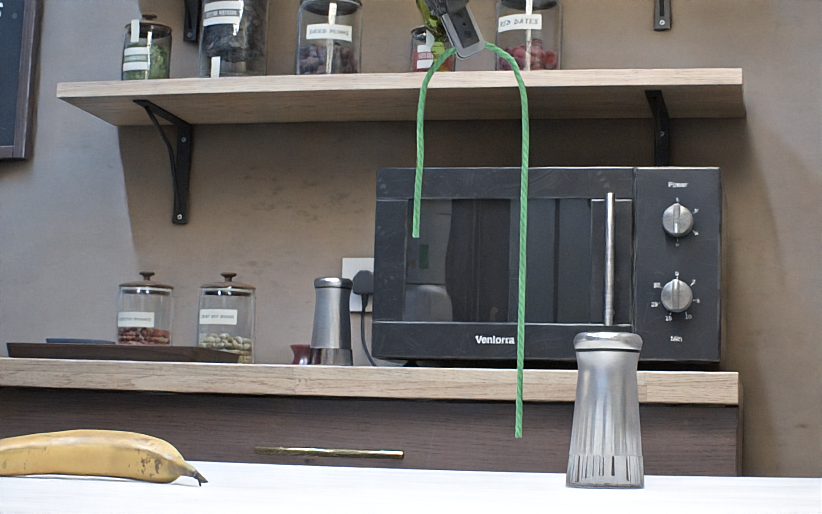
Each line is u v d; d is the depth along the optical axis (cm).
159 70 249.3
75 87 239.3
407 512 76.8
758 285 240.2
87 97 239.3
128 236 260.2
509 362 209.4
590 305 203.6
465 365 221.1
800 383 237.3
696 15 246.7
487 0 253.3
